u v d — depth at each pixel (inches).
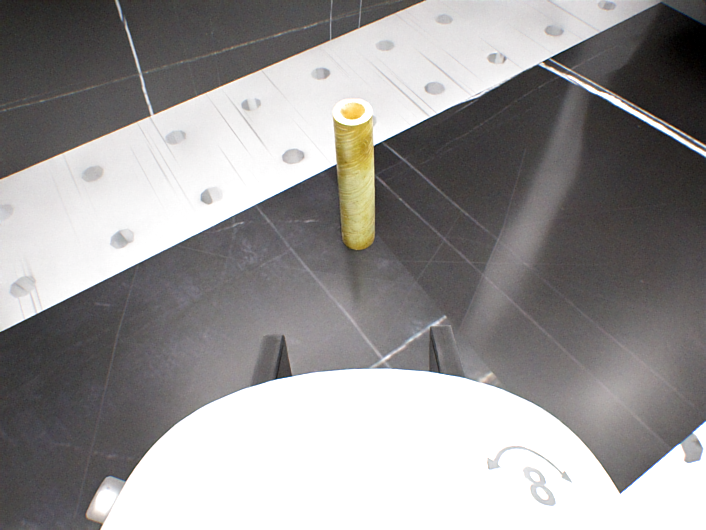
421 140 10.35
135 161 10.47
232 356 7.90
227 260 8.93
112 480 2.55
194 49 10.65
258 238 9.16
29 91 9.41
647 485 6.61
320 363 7.76
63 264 9.09
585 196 9.32
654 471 6.70
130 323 8.32
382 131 10.60
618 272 8.38
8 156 10.11
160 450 2.46
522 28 12.37
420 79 11.48
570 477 2.09
